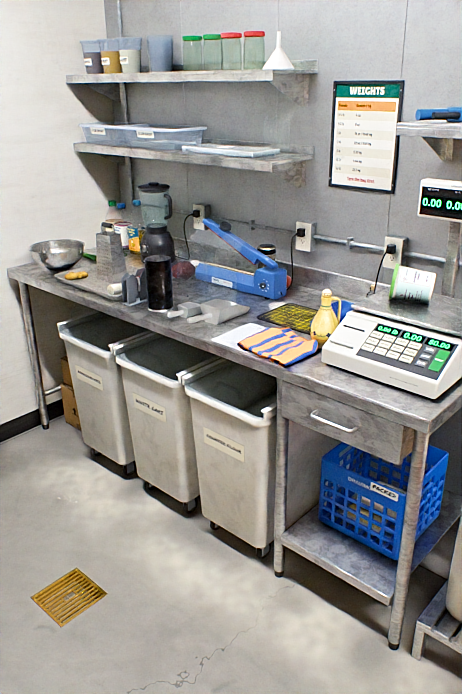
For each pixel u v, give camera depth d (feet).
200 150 8.191
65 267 9.358
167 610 7.017
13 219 9.470
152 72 8.150
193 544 8.017
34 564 7.706
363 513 7.187
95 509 8.693
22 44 8.858
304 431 7.373
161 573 7.548
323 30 7.256
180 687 6.118
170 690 6.088
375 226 7.590
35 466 9.680
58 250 9.824
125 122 9.918
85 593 7.265
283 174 7.804
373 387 5.725
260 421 6.591
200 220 9.433
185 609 7.028
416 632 6.264
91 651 6.516
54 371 10.796
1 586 7.371
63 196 10.018
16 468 9.634
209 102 8.787
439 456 7.116
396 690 6.061
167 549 7.936
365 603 7.081
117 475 9.440
